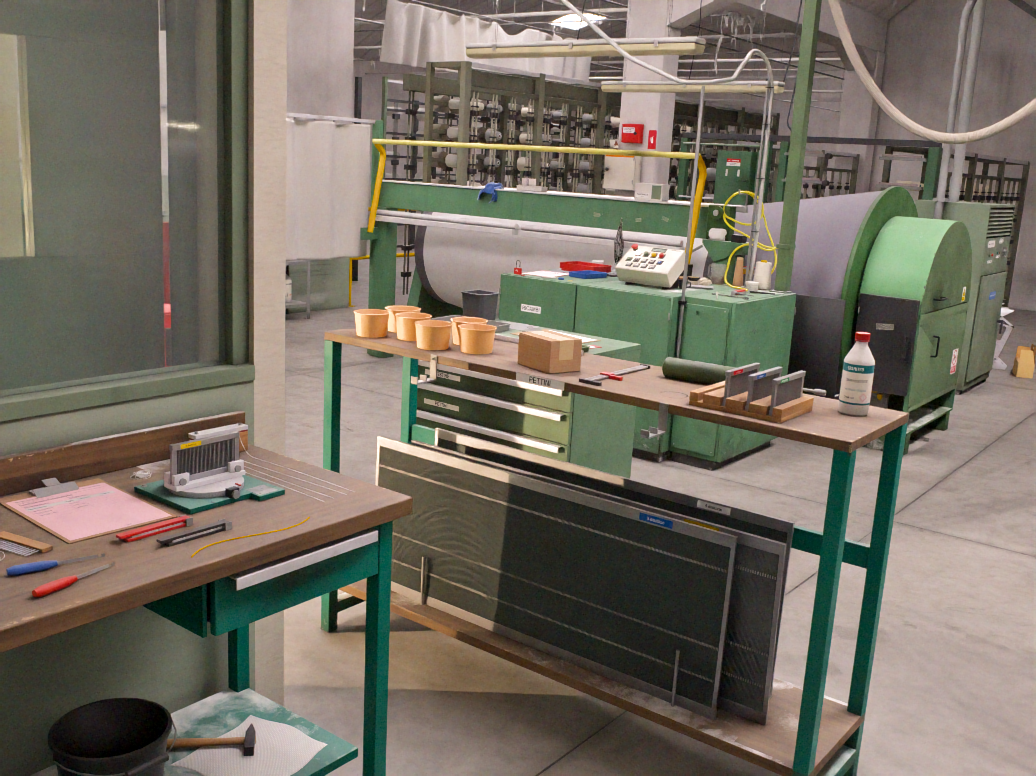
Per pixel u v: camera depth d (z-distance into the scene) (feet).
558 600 9.556
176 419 8.043
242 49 7.998
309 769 7.679
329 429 10.815
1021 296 44.757
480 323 10.226
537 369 9.263
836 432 7.611
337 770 8.799
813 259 20.009
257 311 8.485
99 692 7.919
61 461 7.226
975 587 13.554
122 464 7.619
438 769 8.895
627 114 32.815
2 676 7.258
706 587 8.581
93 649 7.810
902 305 19.219
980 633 12.166
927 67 45.791
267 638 9.216
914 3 45.737
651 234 22.762
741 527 9.080
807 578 13.564
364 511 7.030
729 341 17.563
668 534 8.755
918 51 45.927
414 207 25.333
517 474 9.714
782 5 37.775
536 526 9.616
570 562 9.427
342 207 25.542
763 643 8.540
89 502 6.874
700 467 18.324
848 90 47.114
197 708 8.421
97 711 7.144
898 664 11.279
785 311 19.115
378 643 7.514
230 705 8.497
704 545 8.545
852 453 7.412
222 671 8.866
